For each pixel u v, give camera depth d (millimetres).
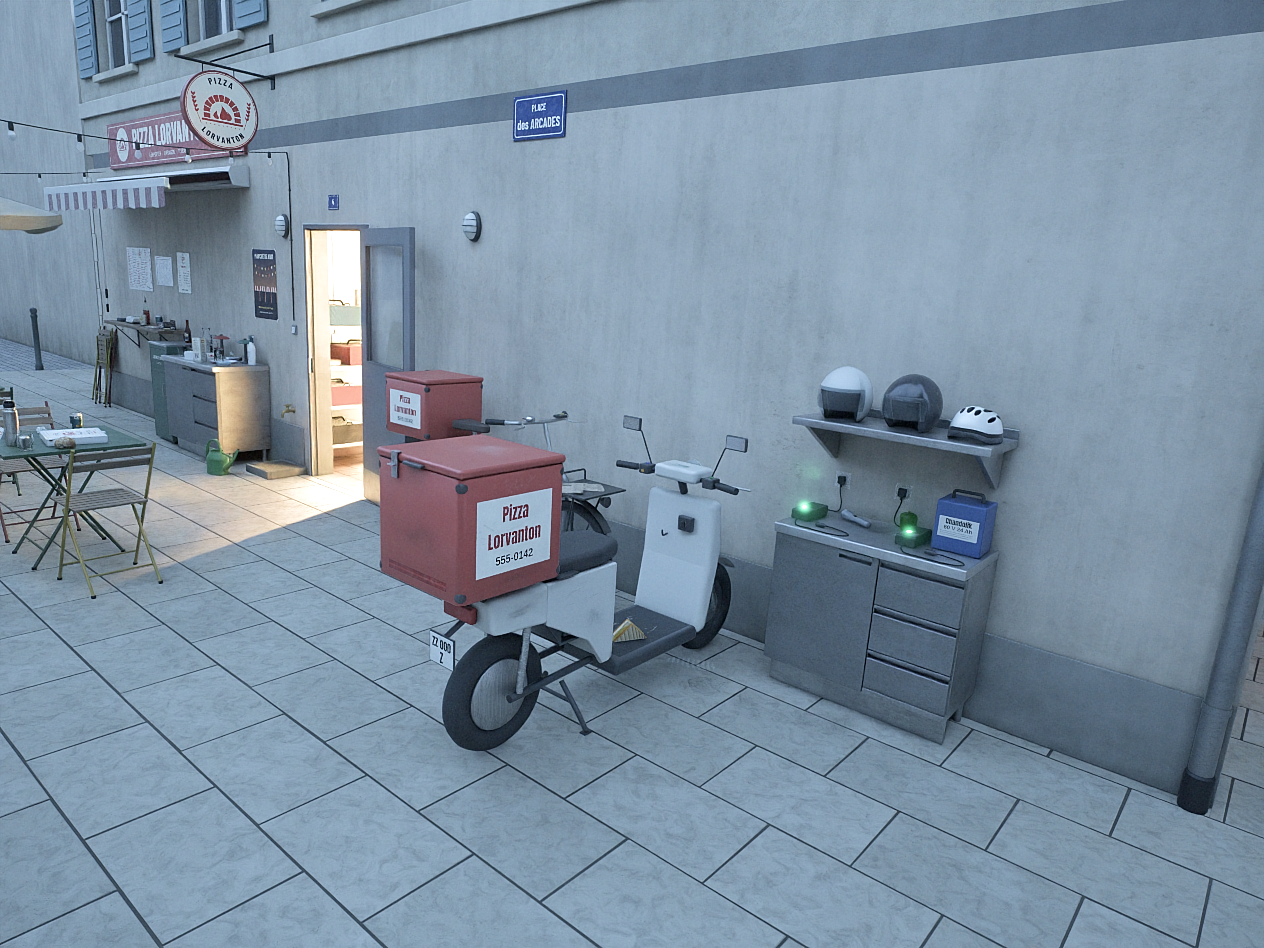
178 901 2338
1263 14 2700
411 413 5014
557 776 3046
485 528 2625
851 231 3712
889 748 3383
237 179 7100
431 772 3019
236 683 3570
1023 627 3468
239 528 5655
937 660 3317
